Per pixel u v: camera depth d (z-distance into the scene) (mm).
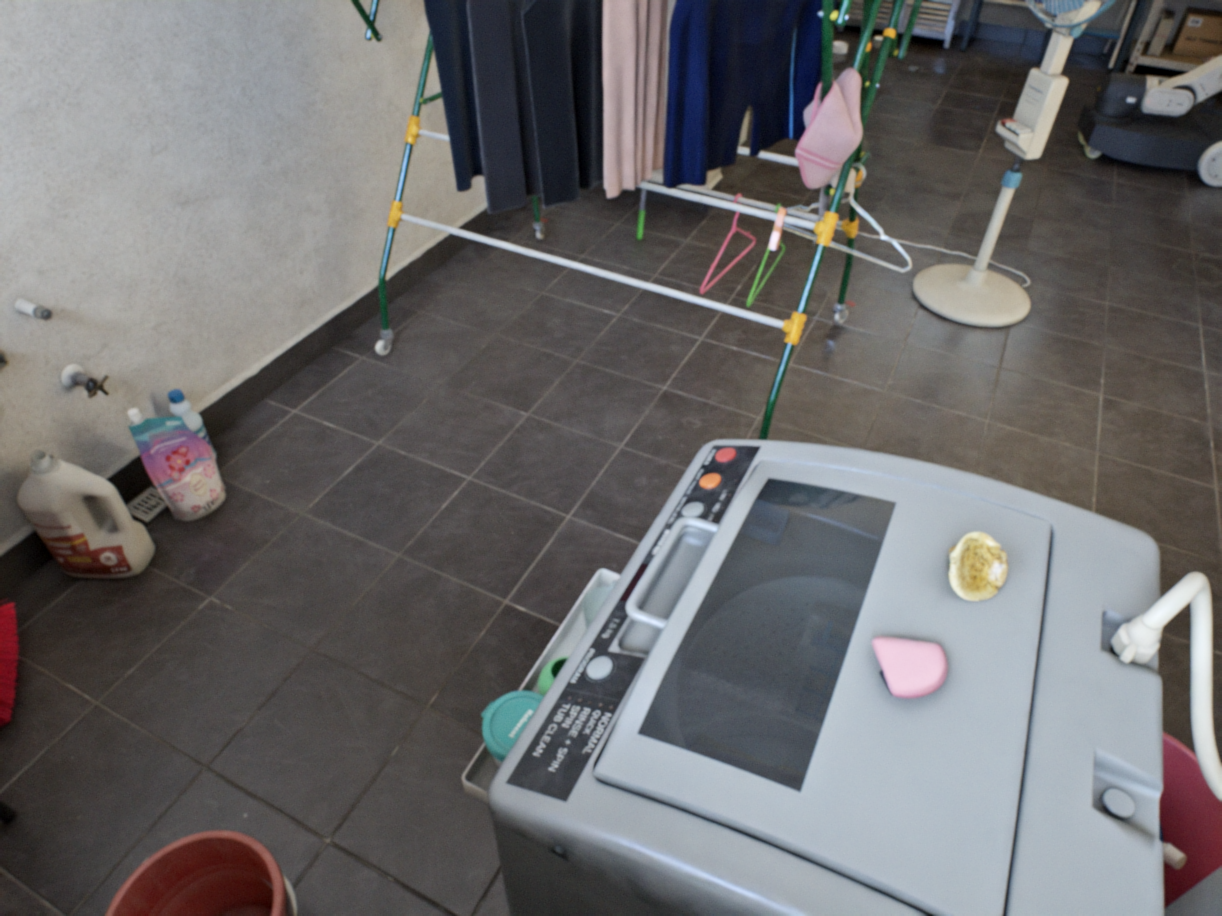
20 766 1525
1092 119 3793
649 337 2641
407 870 1404
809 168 1647
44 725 1588
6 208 1580
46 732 1577
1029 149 2462
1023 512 844
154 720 1602
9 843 1419
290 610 1808
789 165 3707
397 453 2202
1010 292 2834
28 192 1608
